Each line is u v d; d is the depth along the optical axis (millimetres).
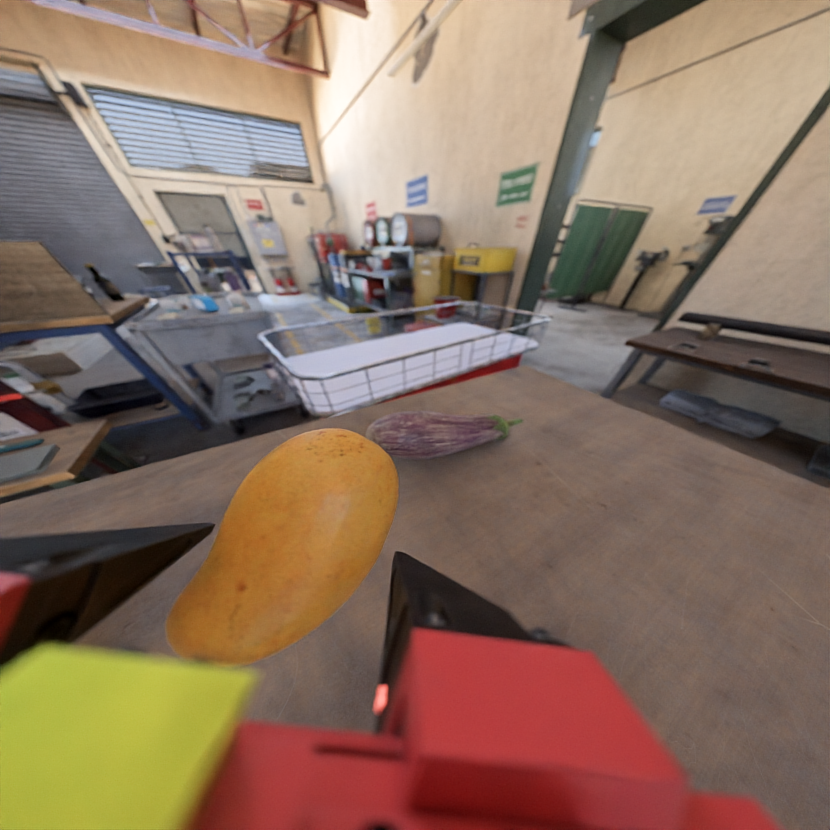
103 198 3981
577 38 1333
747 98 2765
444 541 286
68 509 322
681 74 3056
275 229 4955
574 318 3789
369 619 226
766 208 1062
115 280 4590
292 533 89
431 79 2146
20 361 2015
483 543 284
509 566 264
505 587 247
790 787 155
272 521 91
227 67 3693
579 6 1276
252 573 84
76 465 644
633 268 4143
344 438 120
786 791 154
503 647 56
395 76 2462
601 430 459
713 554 273
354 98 3109
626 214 3494
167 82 3551
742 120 2839
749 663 202
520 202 1913
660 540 287
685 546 281
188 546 98
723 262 1213
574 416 497
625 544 283
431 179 2586
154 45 3345
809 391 837
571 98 1444
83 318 945
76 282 883
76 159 3665
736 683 193
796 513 315
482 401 546
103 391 1459
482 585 249
